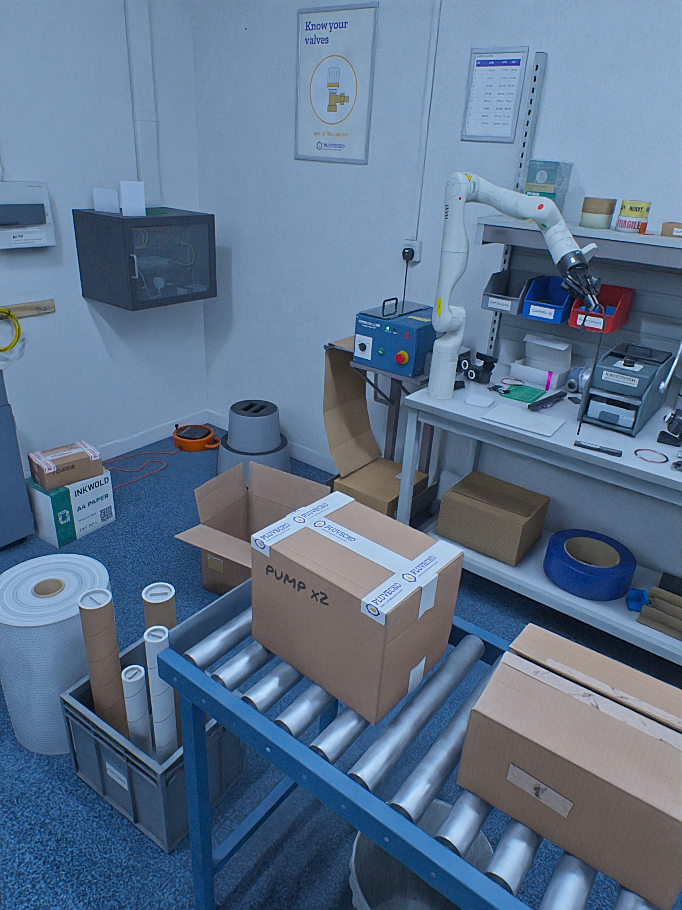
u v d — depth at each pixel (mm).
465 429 2176
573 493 2763
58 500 2727
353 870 1274
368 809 940
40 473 2718
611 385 2034
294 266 3313
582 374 2371
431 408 2190
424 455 2967
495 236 2263
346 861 1640
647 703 904
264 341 3624
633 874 835
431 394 2264
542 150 2395
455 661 1217
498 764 912
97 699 1686
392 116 2718
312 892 1567
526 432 2021
